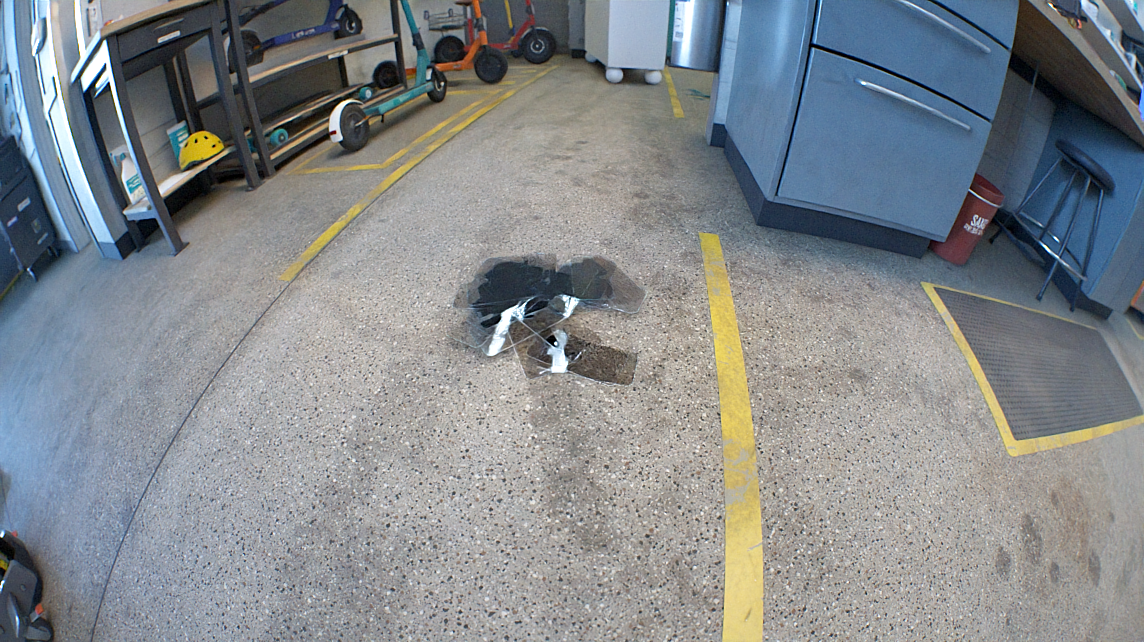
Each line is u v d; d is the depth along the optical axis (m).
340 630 0.290
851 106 0.641
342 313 0.690
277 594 0.301
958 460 0.427
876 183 0.737
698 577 0.369
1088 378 0.466
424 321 0.679
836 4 0.506
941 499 0.386
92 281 0.798
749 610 0.330
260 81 1.102
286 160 1.484
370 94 1.918
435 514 0.423
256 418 0.493
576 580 0.372
